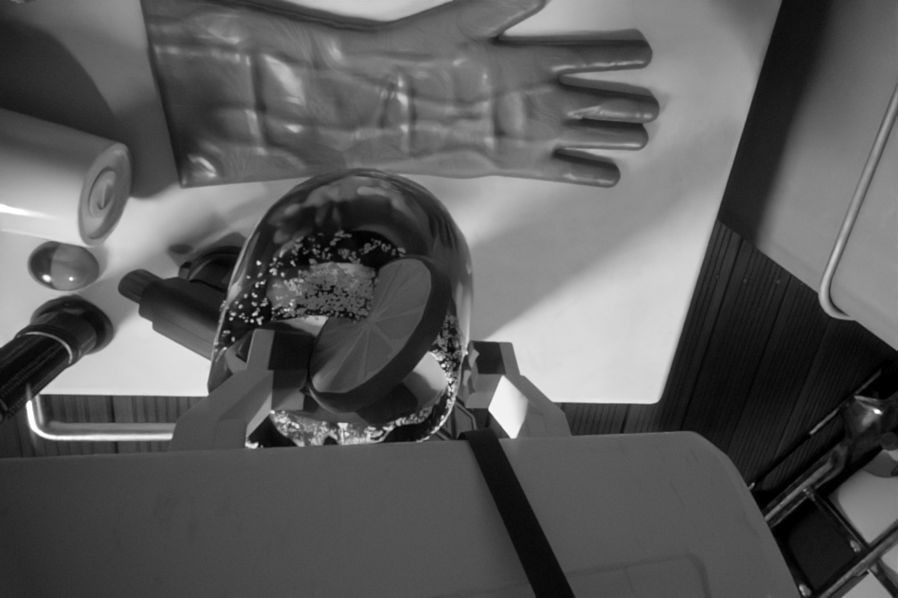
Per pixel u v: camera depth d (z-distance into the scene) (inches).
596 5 13.17
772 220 20.65
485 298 15.39
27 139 9.67
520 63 12.89
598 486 5.75
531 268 15.44
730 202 23.71
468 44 12.39
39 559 3.61
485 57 12.62
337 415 8.36
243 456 4.62
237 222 12.77
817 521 48.15
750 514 6.07
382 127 12.60
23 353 10.76
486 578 4.61
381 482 4.88
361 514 4.61
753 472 53.80
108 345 13.02
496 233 14.73
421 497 4.92
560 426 6.57
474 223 14.44
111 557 3.76
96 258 12.23
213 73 11.34
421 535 4.67
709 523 5.94
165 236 12.45
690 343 44.92
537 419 6.51
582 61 13.25
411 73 12.31
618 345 17.40
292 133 12.15
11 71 10.57
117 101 11.23
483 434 5.70
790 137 20.14
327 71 11.87
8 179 9.46
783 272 44.78
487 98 12.96
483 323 15.69
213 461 4.49
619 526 5.49
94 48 10.79
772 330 47.16
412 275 6.36
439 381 8.38
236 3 10.94
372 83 12.22
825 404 52.89
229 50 11.23
